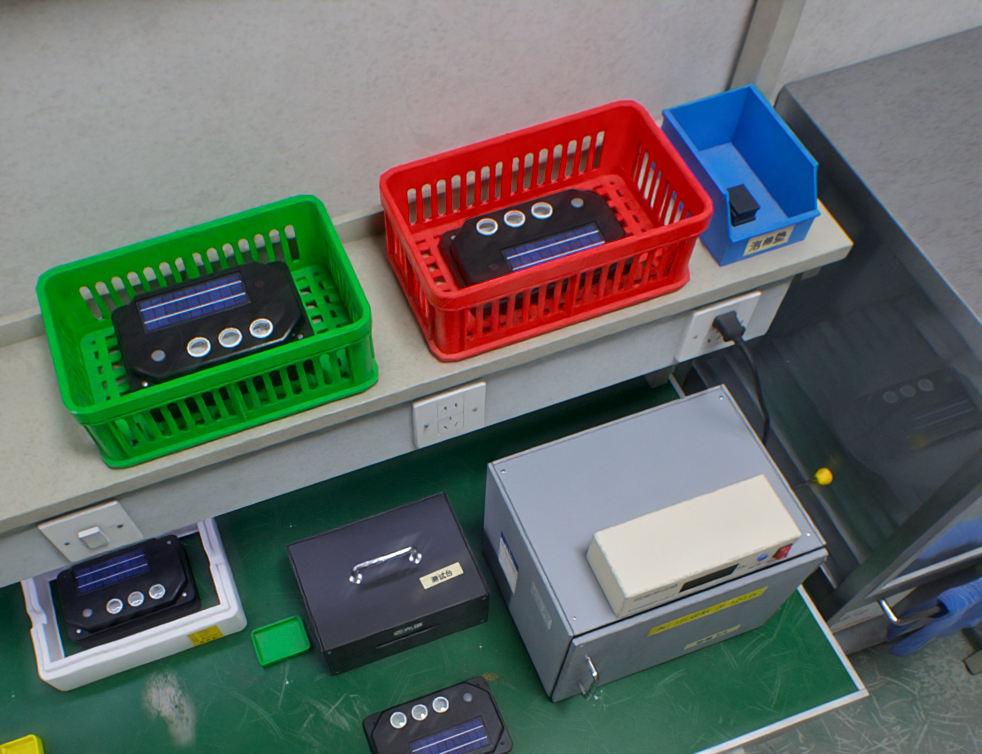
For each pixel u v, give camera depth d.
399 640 1.221
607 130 0.923
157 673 1.272
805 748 1.928
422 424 0.959
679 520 0.972
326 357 0.892
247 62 0.776
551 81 0.905
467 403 0.954
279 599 1.311
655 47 0.913
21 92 0.731
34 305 0.926
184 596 1.247
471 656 1.260
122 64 0.740
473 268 0.893
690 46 0.927
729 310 0.973
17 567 0.945
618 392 1.438
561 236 0.906
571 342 0.916
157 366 0.821
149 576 1.245
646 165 0.918
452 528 1.224
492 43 0.843
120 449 0.838
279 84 0.804
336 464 0.986
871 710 1.956
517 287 0.822
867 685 1.980
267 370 0.802
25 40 0.697
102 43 0.720
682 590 0.983
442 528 1.224
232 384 0.803
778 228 0.899
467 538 1.339
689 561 0.951
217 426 0.858
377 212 0.948
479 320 0.855
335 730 1.225
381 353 0.906
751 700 1.215
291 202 0.864
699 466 1.074
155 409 0.855
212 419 0.867
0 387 0.910
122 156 0.813
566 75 0.905
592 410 1.426
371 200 0.960
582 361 0.976
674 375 1.531
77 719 1.248
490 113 0.914
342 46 0.793
